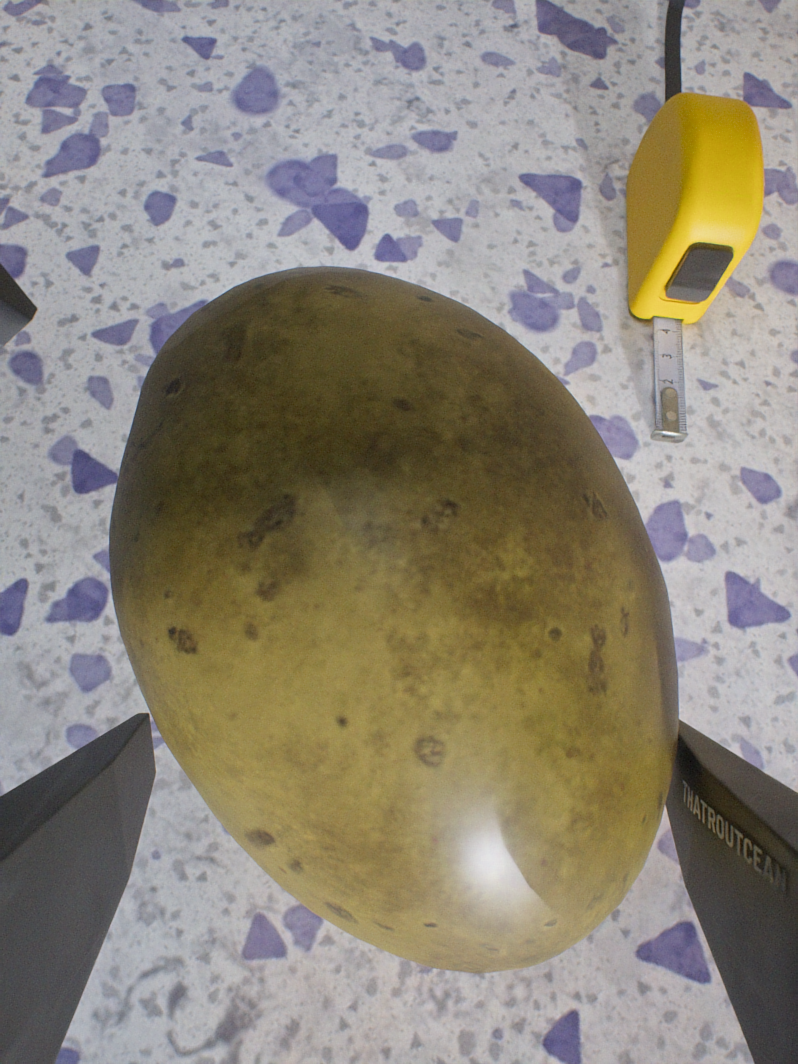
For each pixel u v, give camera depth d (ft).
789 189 1.099
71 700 0.802
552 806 0.297
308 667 0.292
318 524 0.291
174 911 0.742
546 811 0.297
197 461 0.314
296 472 0.298
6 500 0.870
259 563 0.295
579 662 0.300
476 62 1.143
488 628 0.286
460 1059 0.717
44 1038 0.313
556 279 1.020
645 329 1.003
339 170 1.058
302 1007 0.722
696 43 1.186
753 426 0.964
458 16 1.173
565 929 0.325
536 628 0.291
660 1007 0.742
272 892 0.753
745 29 1.203
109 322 0.955
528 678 0.290
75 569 0.848
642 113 1.130
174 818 0.770
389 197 1.048
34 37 1.104
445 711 0.286
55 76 1.082
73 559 0.852
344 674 0.288
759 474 0.942
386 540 0.286
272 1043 0.711
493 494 0.295
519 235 1.041
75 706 0.800
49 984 0.314
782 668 0.862
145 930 0.735
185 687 0.319
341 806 0.302
